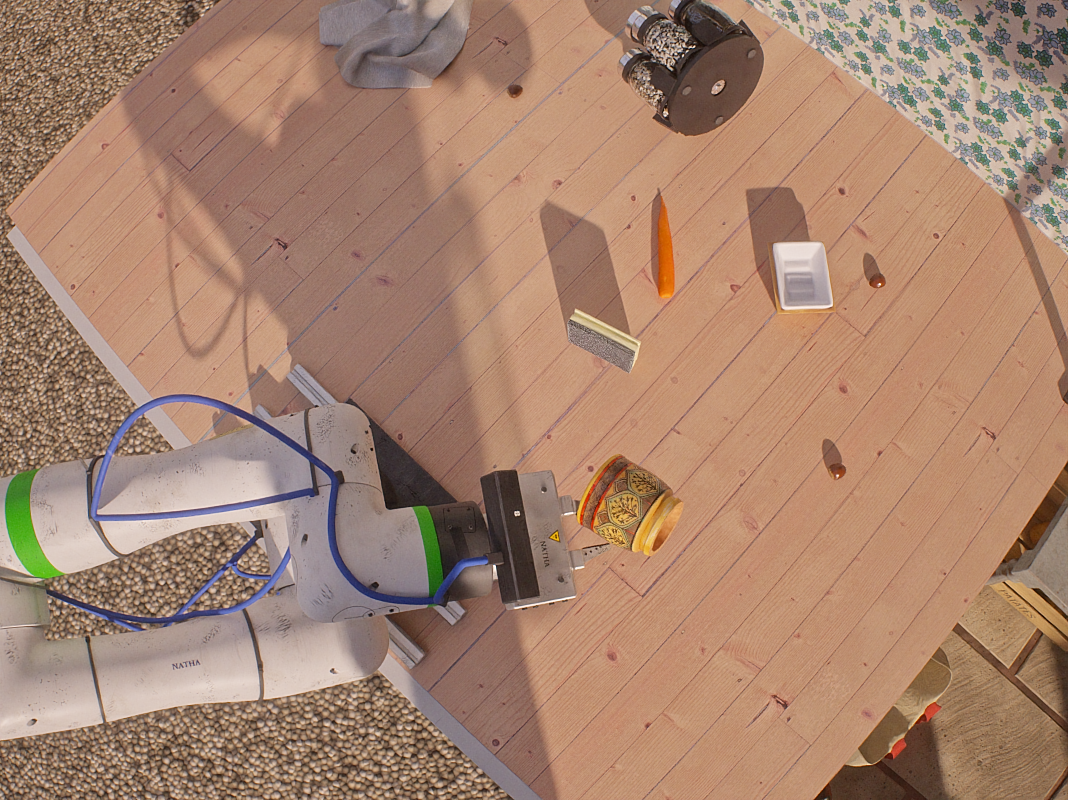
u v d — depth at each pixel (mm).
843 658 1157
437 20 1430
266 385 1301
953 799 1872
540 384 1278
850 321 1276
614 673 1171
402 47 1410
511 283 1319
